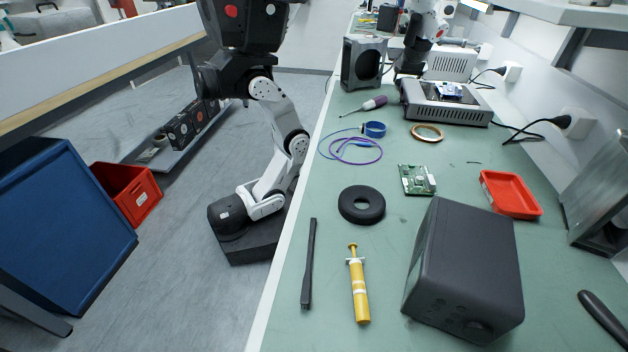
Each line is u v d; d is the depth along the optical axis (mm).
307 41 3383
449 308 300
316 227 474
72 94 963
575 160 631
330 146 666
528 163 642
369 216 465
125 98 2983
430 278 293
